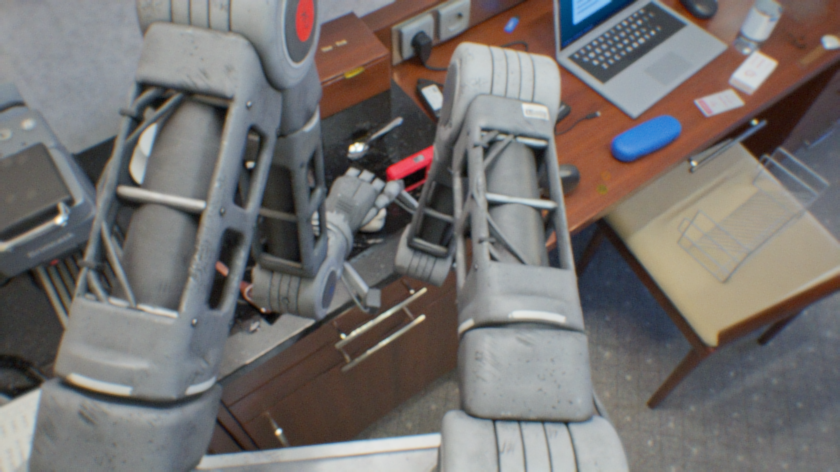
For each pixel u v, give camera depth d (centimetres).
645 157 131.6
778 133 194.2
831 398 183.3
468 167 53.9
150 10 40.1
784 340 192.2
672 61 143.7
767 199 161.0
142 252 39.3
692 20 153.3
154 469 37.0
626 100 137.5
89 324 37.9
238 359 96.6
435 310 134.1
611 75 141.3
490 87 57.2
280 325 99.5
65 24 98.9
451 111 59.4
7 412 91.6
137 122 40.9
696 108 138.8
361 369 133.0
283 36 41.1
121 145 39.7
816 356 189.8
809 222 157.6
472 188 51.1
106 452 36.8
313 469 58.6
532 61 59.6
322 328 107.2
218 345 42.5
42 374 95.0
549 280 47.0
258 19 39.0
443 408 180.3
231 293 43.3
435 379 173.6
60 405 37.1
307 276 64.5
